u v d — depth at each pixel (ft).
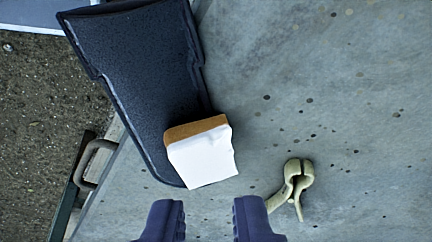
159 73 0.730
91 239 1.218
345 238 1.187
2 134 4.778
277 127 0.868
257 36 0.710
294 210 1.089
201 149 0.769
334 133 0.878
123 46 0.688
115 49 0.694
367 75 0.766
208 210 1.097
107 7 0.669
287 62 0.748
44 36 3.816
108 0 2.951
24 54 3.965
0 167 5.217
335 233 1.169
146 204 1.082
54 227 3.852
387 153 0.921
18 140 4.847
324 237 1.185
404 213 1.090
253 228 0.427
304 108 0.828
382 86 0.784
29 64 4.049
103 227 1.168
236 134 0.886
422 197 1.037
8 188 5.538
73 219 4.561
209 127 0.782
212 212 1.103
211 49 0.731
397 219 1.111
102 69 0.741
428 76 0.765
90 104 4.416
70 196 4.109
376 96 0.802
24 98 4.371
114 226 1.163
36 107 4.462
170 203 0.501
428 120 0.846
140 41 0.680
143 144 0.885
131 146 0.919
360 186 1.009
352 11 0.673
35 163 5.148
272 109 0.832
